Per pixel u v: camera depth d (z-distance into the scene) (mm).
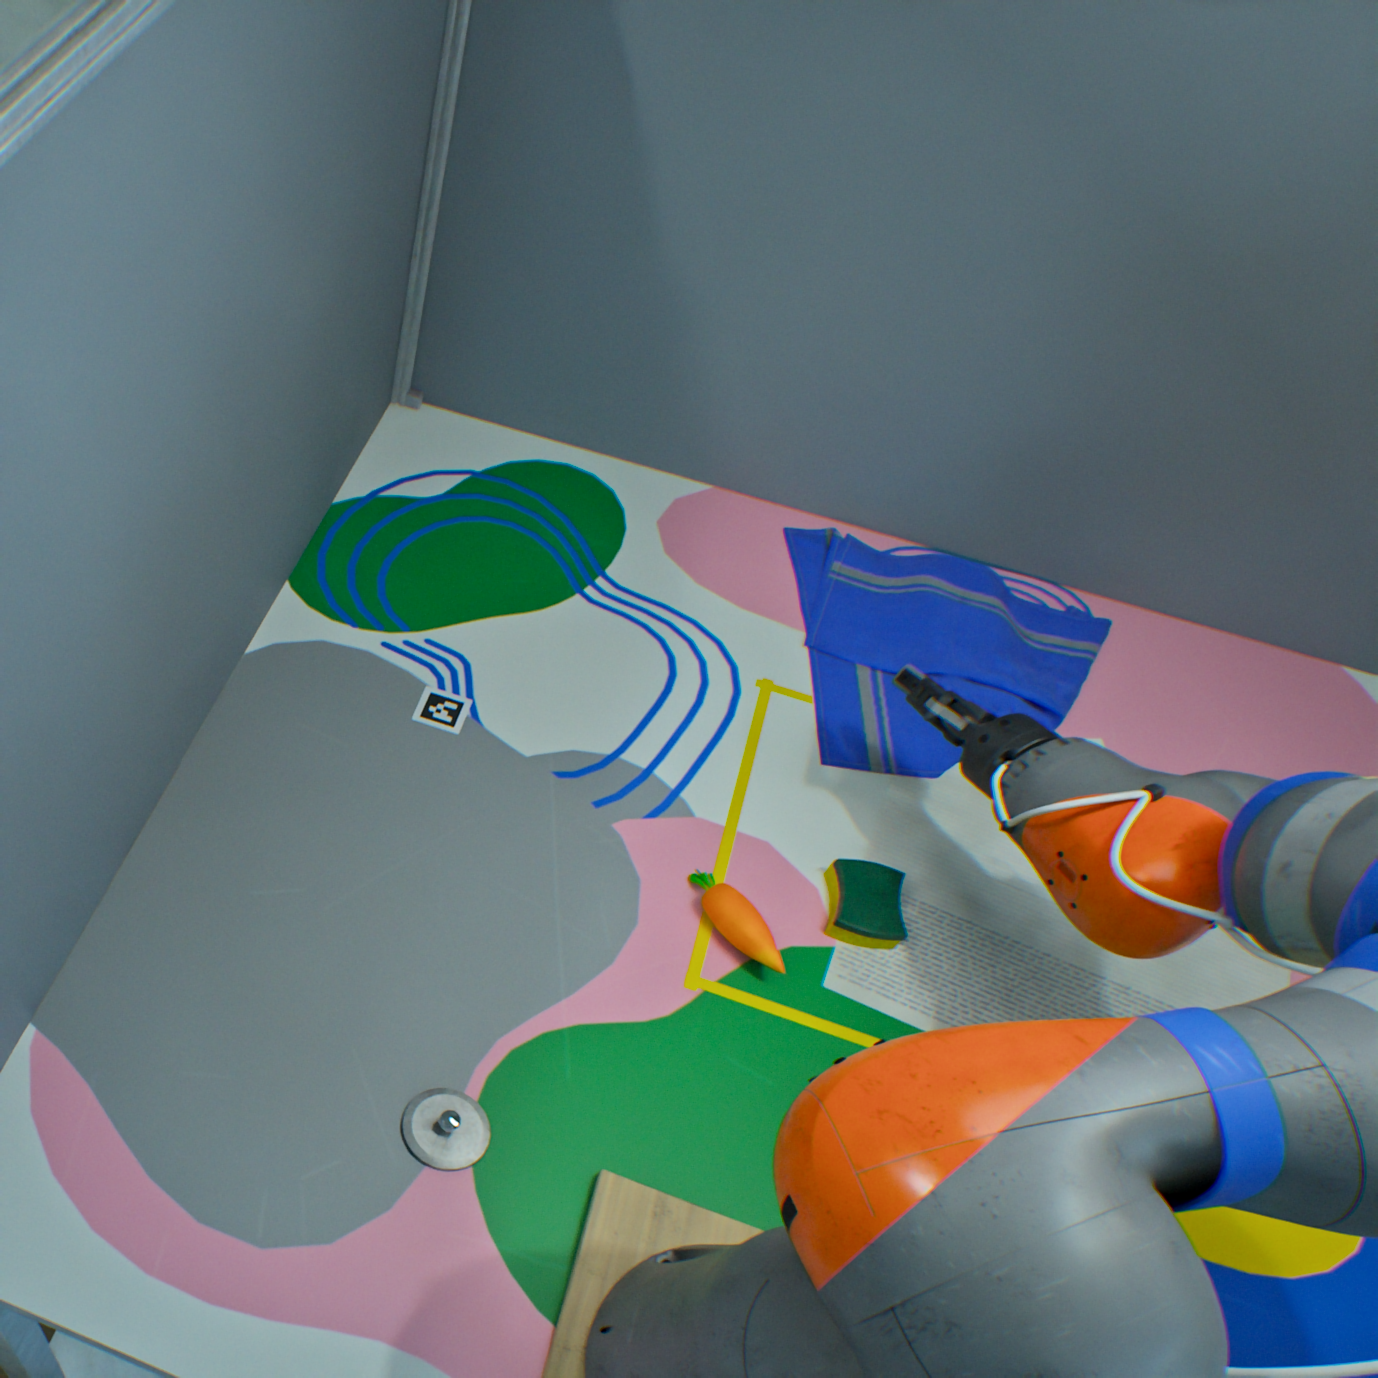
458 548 1460
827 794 1283
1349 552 1318
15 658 809
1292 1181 580
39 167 630
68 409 755
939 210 1211
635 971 1158
